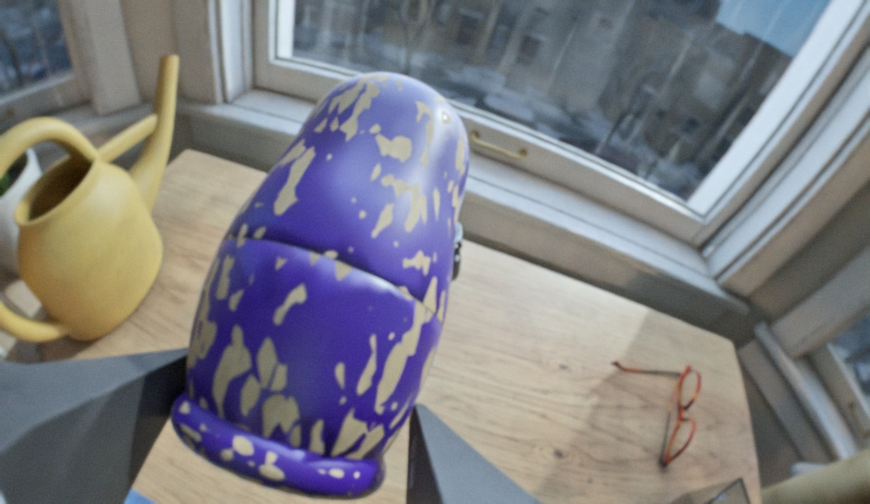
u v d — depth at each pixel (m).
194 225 0.365
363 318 0.063
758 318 0.710
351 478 0.061
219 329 0.059
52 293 0.193
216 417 0.055
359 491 0.062
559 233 0.688
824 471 0.305
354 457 0.063
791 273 0.615
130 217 0.255
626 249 0.688
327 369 0.059
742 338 0.758
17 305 0.294
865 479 0.228
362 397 0.063
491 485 0.052
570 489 0.289
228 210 0.391
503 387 0.342
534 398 0.342
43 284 0.184
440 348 0.353
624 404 0.360
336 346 0.060
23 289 0.309
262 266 0.061
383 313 0.066
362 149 0.076
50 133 0.164
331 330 0.060
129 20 0.476
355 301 0.063
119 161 0.681
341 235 0.065
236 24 0.577
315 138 0.079
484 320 0.387
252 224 0.066
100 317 0.244
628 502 0.289
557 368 0.370
